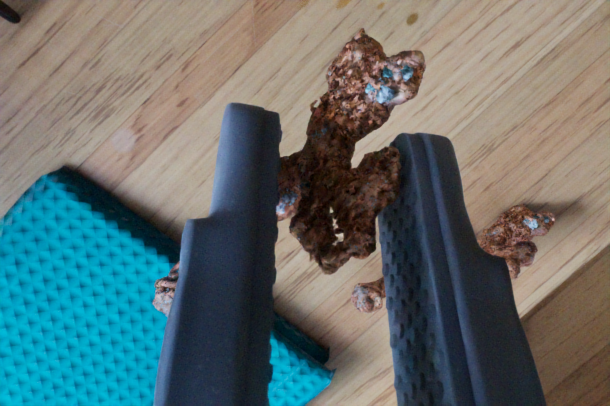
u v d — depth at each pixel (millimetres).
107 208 234
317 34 234
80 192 232
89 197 232
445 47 239
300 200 128
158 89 234
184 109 236
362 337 270
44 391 252
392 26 235
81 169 239
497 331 93
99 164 239
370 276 262
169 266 242
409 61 118
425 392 95
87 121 234
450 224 107
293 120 241
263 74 236
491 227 253
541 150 254
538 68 245
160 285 150
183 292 86
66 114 233
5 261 236
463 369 88
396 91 120
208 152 242
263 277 91
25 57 226
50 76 229
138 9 225
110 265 240
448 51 240
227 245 92
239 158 106
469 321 93
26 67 227
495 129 250
